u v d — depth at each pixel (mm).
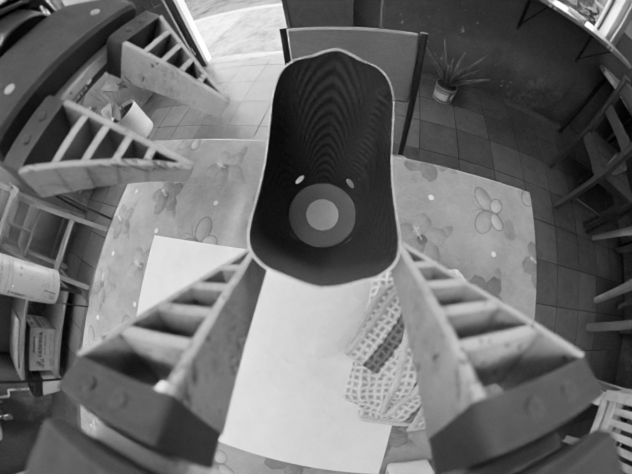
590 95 692
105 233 1297
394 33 375
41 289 294
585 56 539
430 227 302
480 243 285
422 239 298
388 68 456
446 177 322
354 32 393
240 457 228
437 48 1174
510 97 1249
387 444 219
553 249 918
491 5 690
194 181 372
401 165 336
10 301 710
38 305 983
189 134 1451
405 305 79
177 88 102
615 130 426
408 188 323
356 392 233
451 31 1003
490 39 916
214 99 110
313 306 288
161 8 1037
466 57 1138
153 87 99
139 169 82
